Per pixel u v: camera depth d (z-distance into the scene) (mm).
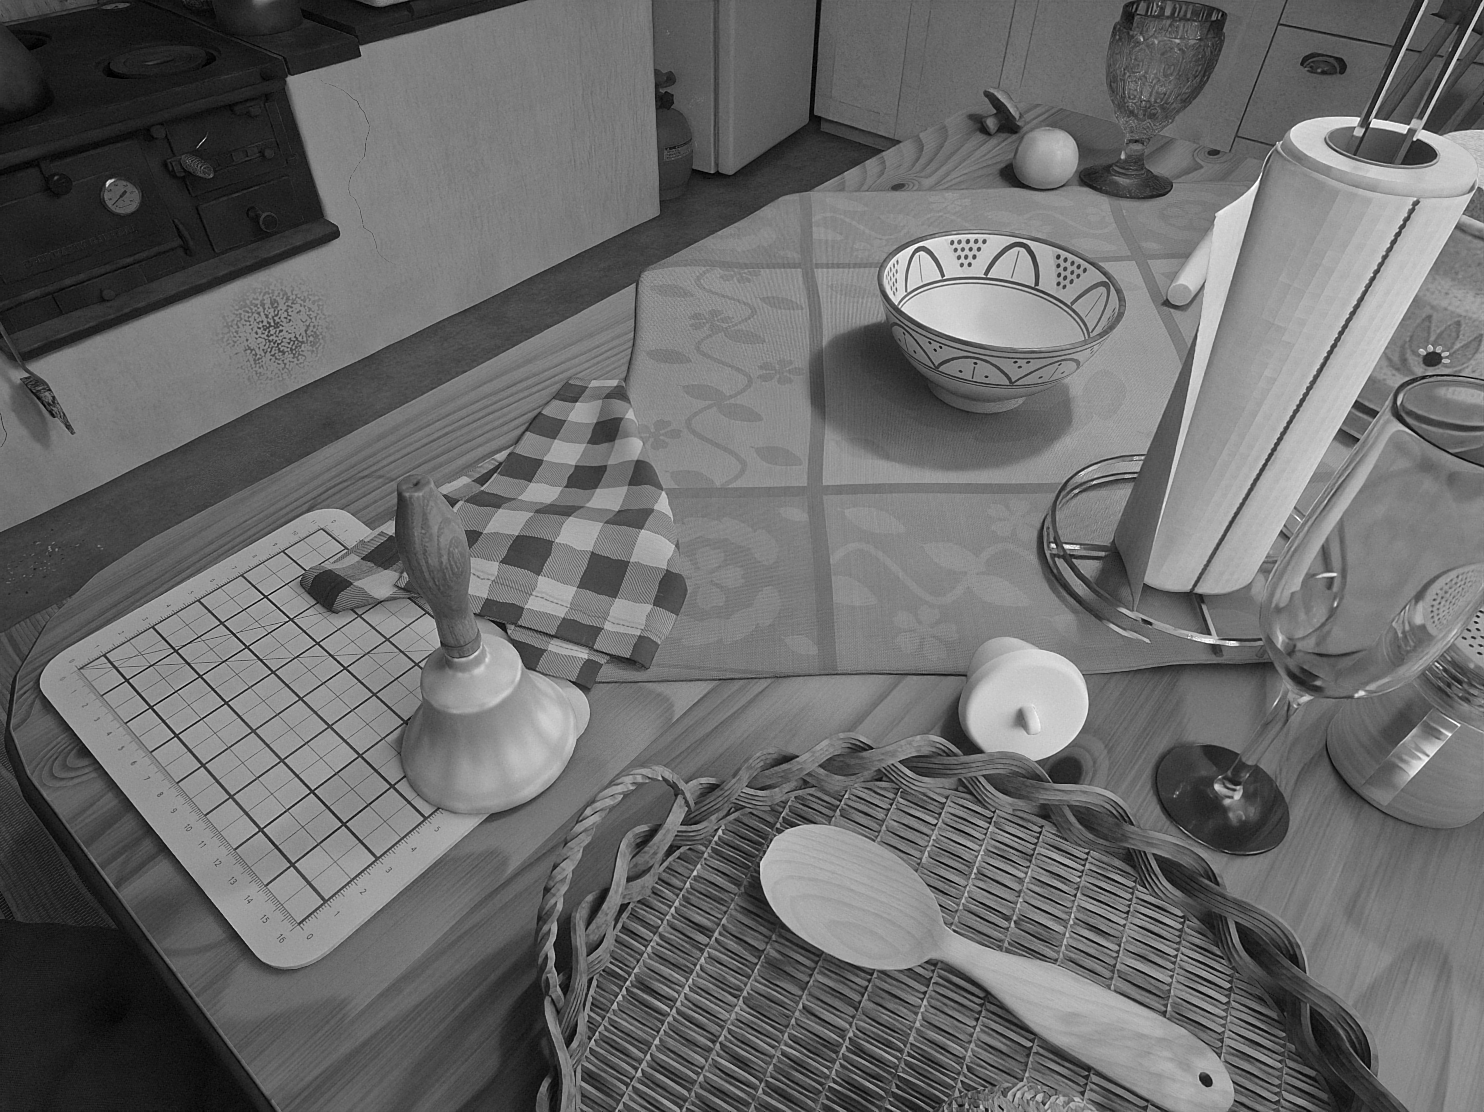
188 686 473
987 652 449
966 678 457
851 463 608
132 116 1491
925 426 637
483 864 410
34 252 1482
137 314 1599
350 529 556
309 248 1780
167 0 1858
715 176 2736
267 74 1594
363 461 605
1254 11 2062
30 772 440
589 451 606
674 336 714
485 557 515
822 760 421
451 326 2141
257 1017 364
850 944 372
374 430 629
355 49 1710
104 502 1702
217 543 550
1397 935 392
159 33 1720
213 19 1773
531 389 664
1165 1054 344
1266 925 366
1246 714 471
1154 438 499
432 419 638
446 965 379
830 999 365
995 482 596
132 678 476
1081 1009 353
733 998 366
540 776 429
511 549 519
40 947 634
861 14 2667
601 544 525
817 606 519
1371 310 391
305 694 470
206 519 565
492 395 659
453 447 617
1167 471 476
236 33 1699
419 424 634
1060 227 853
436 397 656
